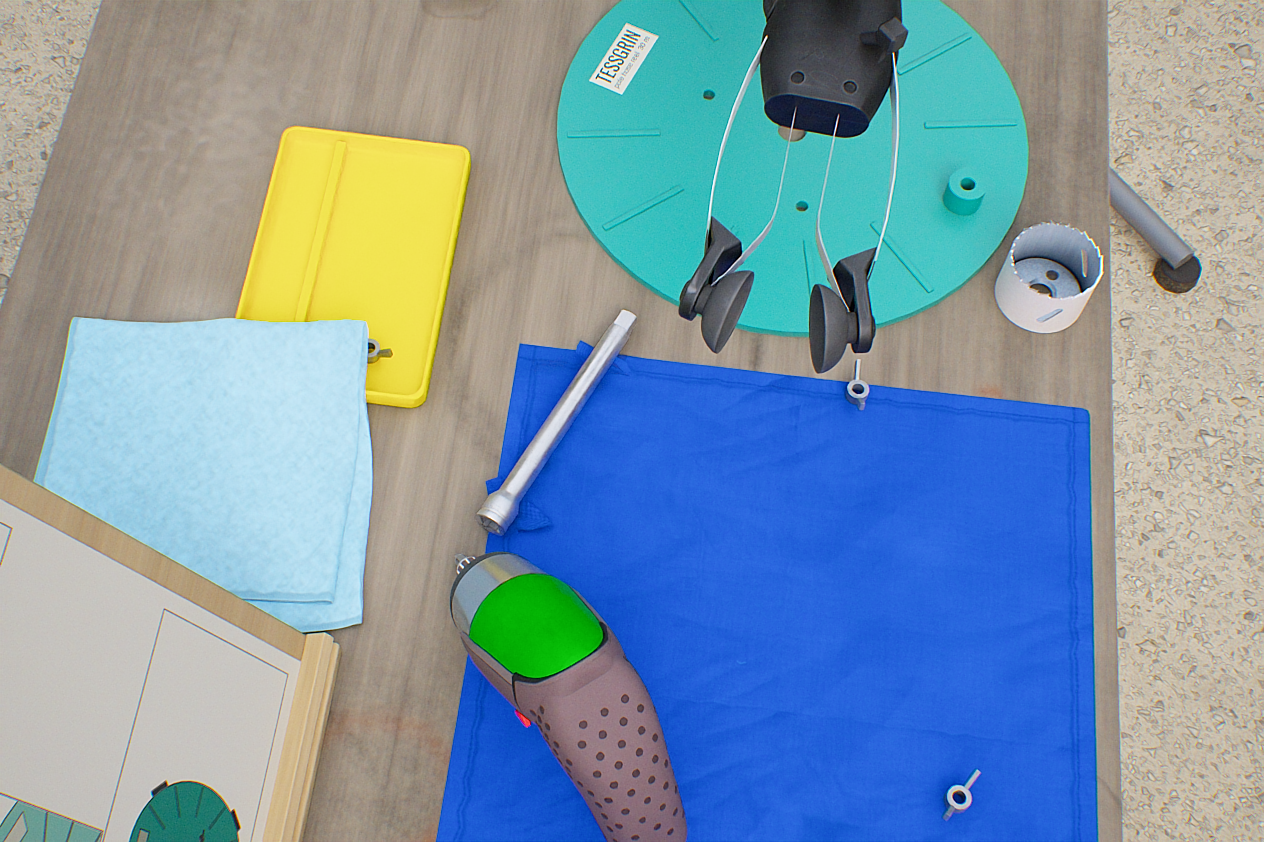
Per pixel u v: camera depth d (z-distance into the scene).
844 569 0.888
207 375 0.913
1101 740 0.852
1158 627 1.675
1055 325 0.951
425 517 0.894
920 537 0.898
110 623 0.733
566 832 0.820
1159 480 1.749
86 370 0.920
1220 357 1.818
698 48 1.036
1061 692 0.861
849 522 0.900
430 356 0.923
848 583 0.884
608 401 0.928
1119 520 1.726
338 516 0.883
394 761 0.834
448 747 0.838
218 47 1.031
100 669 0.725
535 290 0.960
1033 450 0.924
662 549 0.889
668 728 0.845
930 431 0.927
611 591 0.877
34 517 0.707
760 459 0.915
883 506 0.905
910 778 0.837
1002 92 1.029
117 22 1.036
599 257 0.972
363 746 0.836
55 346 0.933
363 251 0.964
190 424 0.908
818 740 0.844
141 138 0.998
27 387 0.920
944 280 0.966
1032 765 0.843
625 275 0.967
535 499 0.900
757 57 0.814
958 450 0.922
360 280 0.956
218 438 0.904
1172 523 1.727
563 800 0.827
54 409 0.911
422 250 0.966
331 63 1.028
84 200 0.977
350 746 0.836
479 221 0.980
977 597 0.883
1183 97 1.976
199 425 0.907
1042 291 0.972
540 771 0.833
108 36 1.031
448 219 0.976
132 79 1.017
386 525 0.891
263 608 0.864
